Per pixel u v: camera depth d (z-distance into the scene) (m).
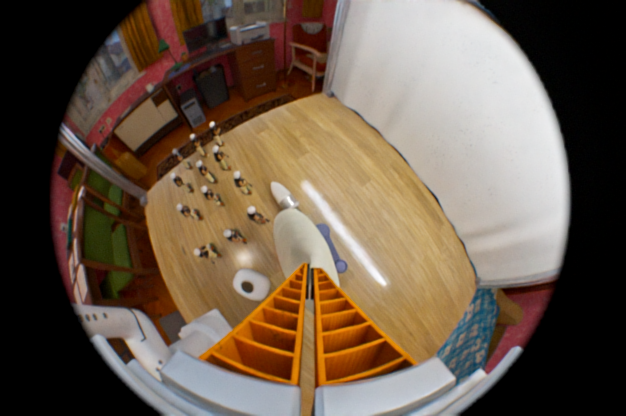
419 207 0.488
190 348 0.154
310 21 1.248
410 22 0.174
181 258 0.361
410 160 0.537
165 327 0.670
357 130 0.583
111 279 0.384
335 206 0.462
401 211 0.475
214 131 0.426
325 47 1.554
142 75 0.620
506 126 0.143
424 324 0.336
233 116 1.482
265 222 0.425
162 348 0.096
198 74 1.159
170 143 1.328
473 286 0.380
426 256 0.426
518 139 0.122
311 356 0.299
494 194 0.258
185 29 0.528
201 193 0.440
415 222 0.466
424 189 0.518
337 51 0.438
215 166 0.477
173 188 0.435
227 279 0.362
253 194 0.454
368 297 0.375
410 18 0.162
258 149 0.512
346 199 0.473
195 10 0.396
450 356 0.394
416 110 0.390
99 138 0.568
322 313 0.057
